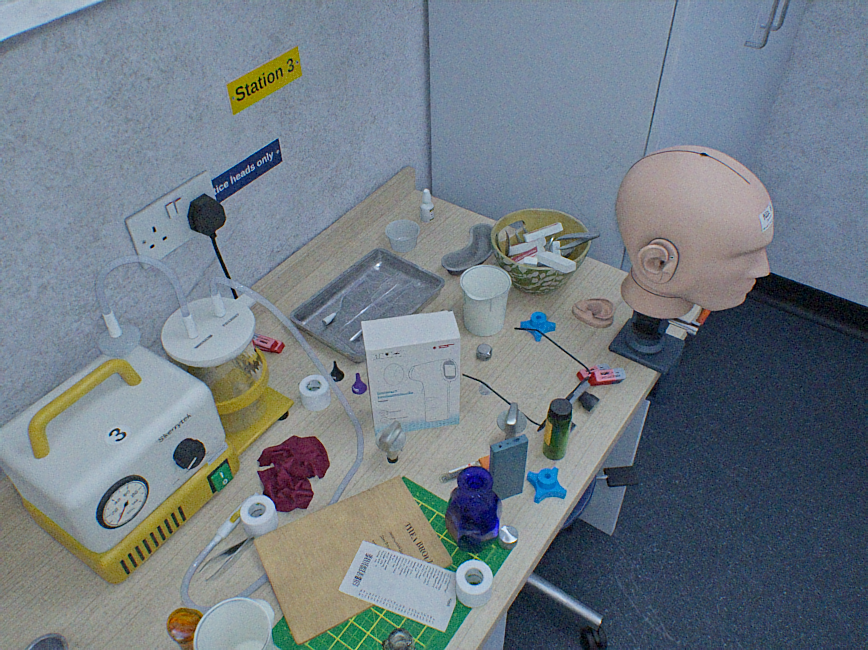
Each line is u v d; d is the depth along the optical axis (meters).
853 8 1.817
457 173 1.571
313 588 0.936
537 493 1.017
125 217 1.023
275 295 1.306
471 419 1.127
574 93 1.301
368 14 1.268
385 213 1.493
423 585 0.938
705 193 0.948
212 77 1.051
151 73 0.969
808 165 2.093
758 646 1.641
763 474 1.948
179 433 0.911
